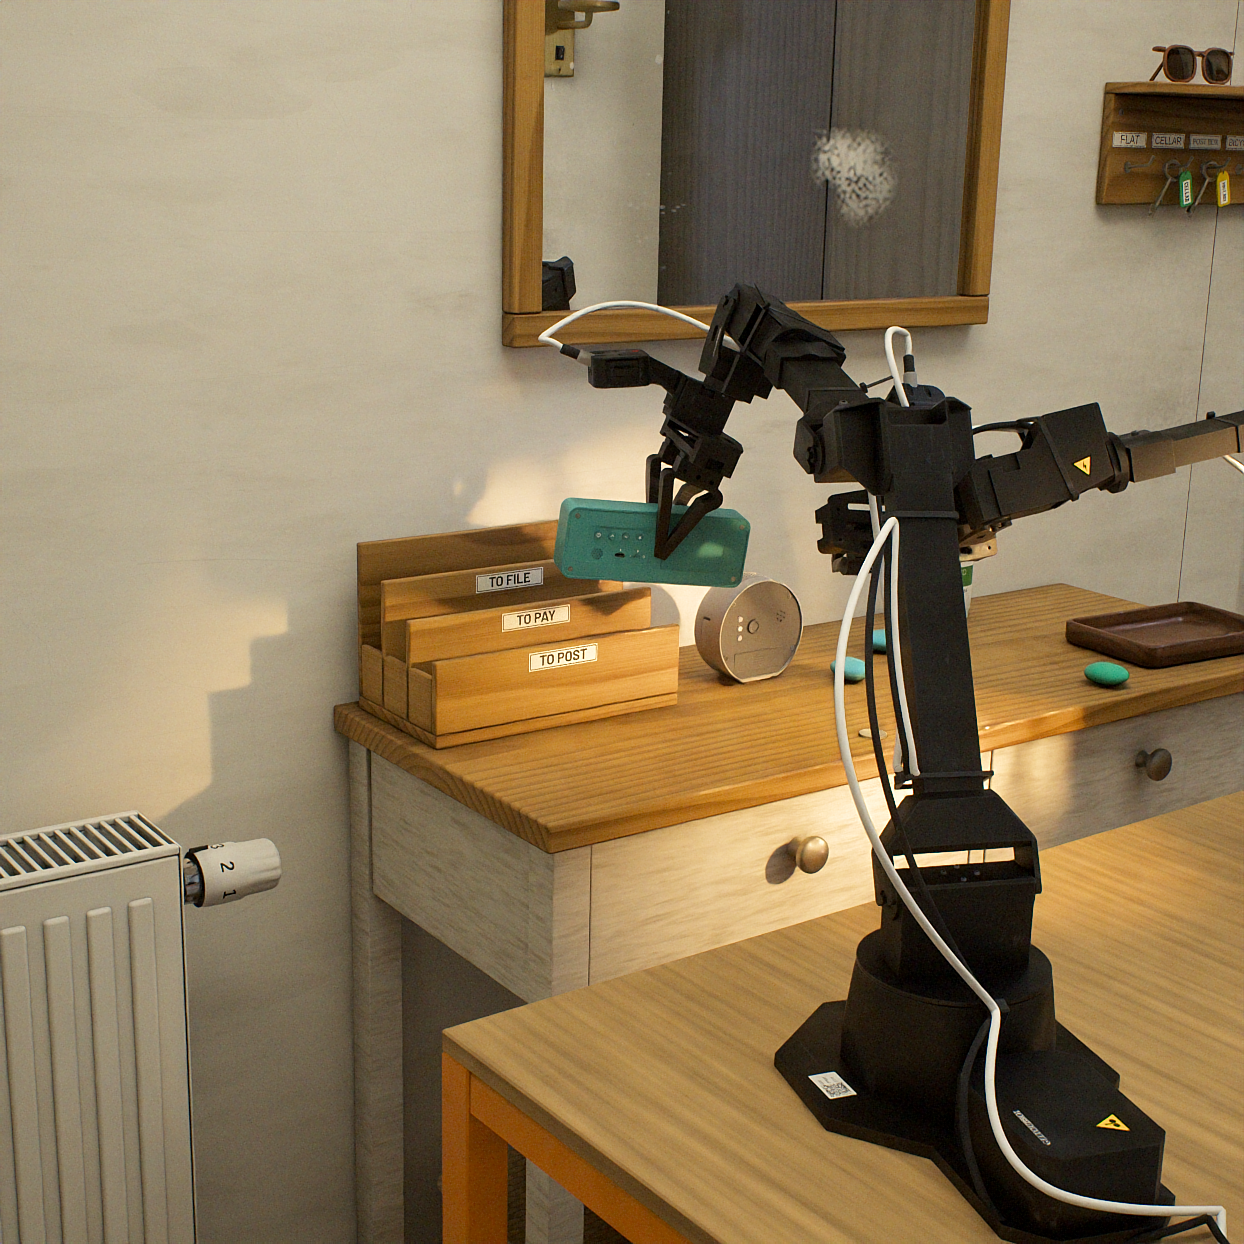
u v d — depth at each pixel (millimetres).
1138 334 2160
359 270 1567
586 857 1402
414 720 1547
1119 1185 1009
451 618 1554
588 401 1732
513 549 1681
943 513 1182
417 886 1584
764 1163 1083
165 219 1460
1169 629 1940
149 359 1478
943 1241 1009
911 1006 1121
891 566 1162
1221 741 1848
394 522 1641
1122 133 2045
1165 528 2268
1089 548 2194
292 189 1516
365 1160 1738
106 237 1437
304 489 1583
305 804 1652
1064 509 2153
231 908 1632
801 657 1825
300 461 1575
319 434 1579
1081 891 1493
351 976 1722
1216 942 1401
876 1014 1139
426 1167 1823
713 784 1456
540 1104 1145
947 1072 1117
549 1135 1144
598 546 1527
